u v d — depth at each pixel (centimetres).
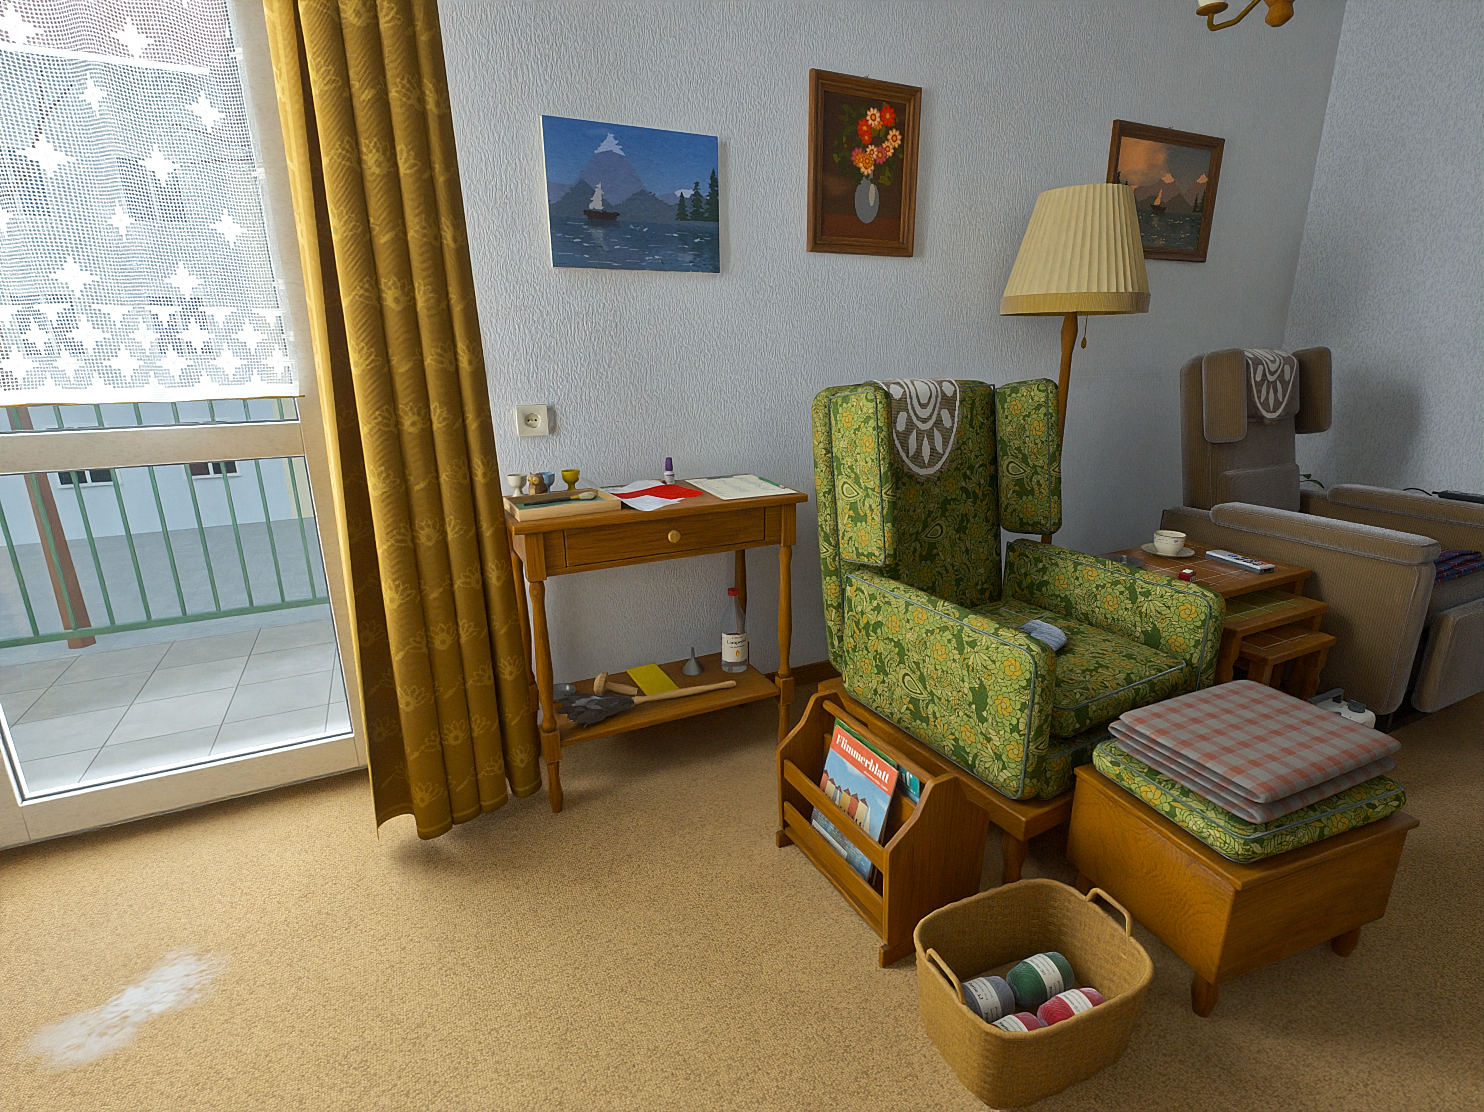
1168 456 311.1
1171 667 166.1
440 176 141.9
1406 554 186.5
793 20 196.3
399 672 156.4
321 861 167.4
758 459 224.1
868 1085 116.2
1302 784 117.4
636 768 203.2
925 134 222.3
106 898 156.6
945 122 224.3
